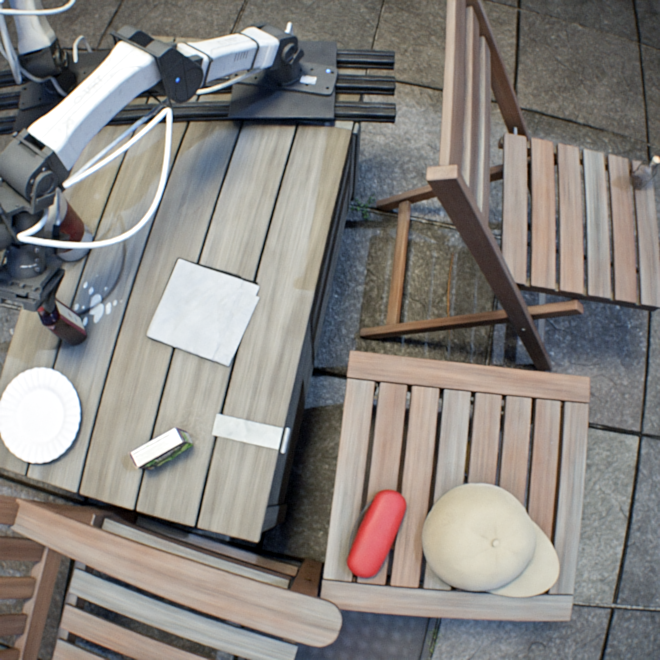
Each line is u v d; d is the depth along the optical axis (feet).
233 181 3.530
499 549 2.948
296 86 3.528
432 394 3.527
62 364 3.258
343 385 5.013
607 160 3.876
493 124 5.653
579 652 4.392
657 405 4.931
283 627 2.599
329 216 3.462
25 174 2.138
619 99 5.762
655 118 5.708
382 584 3.254
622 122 5.682
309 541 4.694
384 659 4.438
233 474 3.100
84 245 2.458
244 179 3.532
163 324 3.272
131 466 3.112
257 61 3.056
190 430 3.160
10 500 2.726
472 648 4.440
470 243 2.844
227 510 3.052
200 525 3.032
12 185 2.201
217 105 3.567
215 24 6.040
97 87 2.249
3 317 5.203
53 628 4.486
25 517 2.725
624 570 4.571
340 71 3.736
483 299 5.189
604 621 4.452
